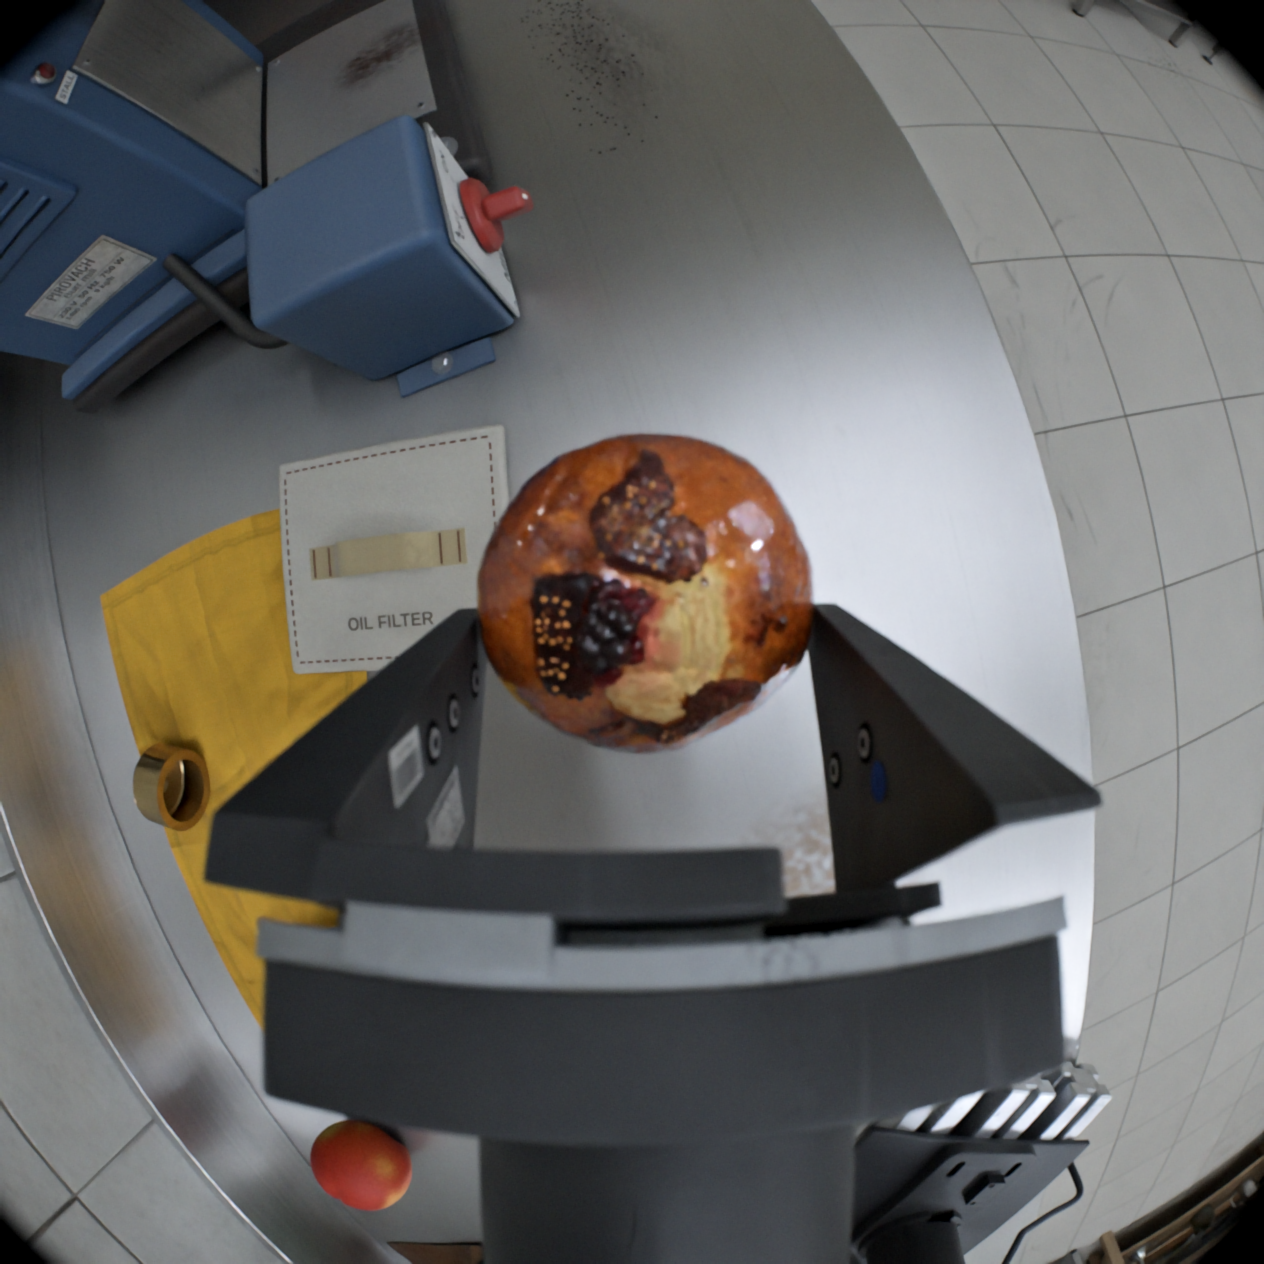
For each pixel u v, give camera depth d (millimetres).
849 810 130
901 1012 61
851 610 279
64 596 346
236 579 319
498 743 308
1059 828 275
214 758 335
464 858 67
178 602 327
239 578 318
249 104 233
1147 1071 1048
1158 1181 1070
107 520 332
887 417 266
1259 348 823
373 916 63
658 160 264
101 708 350
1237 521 899
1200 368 873
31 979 245
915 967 63
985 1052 57
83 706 353
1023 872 280
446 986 64
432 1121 56
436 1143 355
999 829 74
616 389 282
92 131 126
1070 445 954
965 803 80
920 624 275
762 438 276
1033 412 959
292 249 190
